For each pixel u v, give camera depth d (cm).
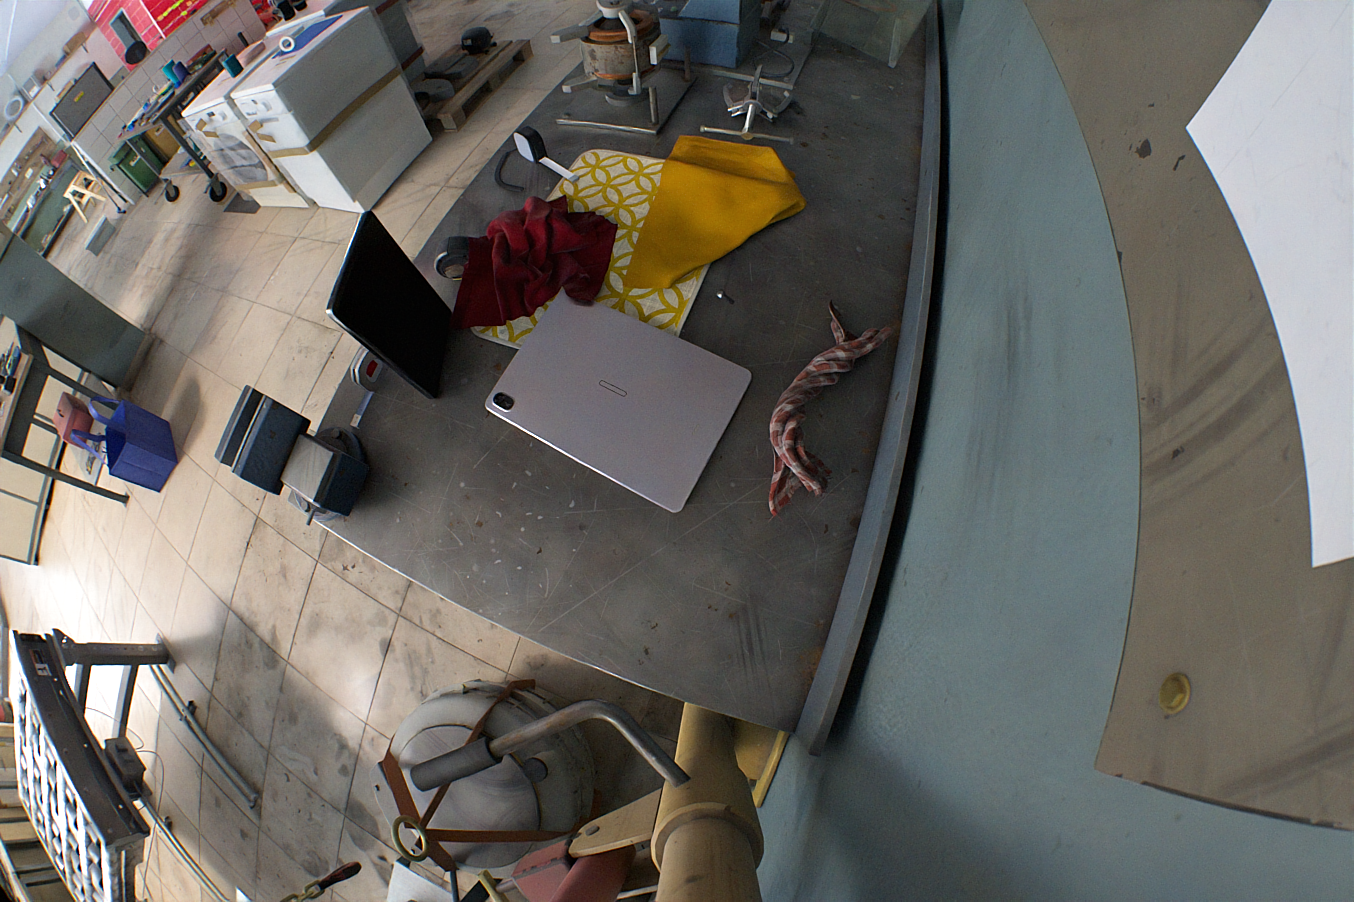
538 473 51.3
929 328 54.5
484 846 74.4
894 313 57.4
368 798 105.6
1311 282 5.7
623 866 28.6
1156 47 11.7
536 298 56.5
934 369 48.8
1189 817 6.3
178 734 102.6
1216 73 8.2
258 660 117.9
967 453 34.7
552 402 52.7
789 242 61.0
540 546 48.8
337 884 91.8
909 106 73.2
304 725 111.9
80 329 110.6
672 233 60.6
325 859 95.0
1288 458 6.7
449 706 87.9
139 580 123.1
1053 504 21.3
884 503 42.9
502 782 79.8
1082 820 10.5
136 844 38.7
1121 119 16.1
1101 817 9.7
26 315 71.5
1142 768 8.4
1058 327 24.7
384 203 181.6
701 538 49.0
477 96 204.9
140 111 136.9
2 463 85.6
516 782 79.9
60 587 115.1
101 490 117.9
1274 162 6.4
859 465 51.2
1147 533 12.4
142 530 130.9
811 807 36.4
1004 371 31.5
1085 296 22.0
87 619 112.2
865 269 59.6
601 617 46.5
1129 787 9.3
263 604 124.6
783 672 44.6
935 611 31.2
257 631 121.3
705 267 59.0
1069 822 11.0
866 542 44.3
